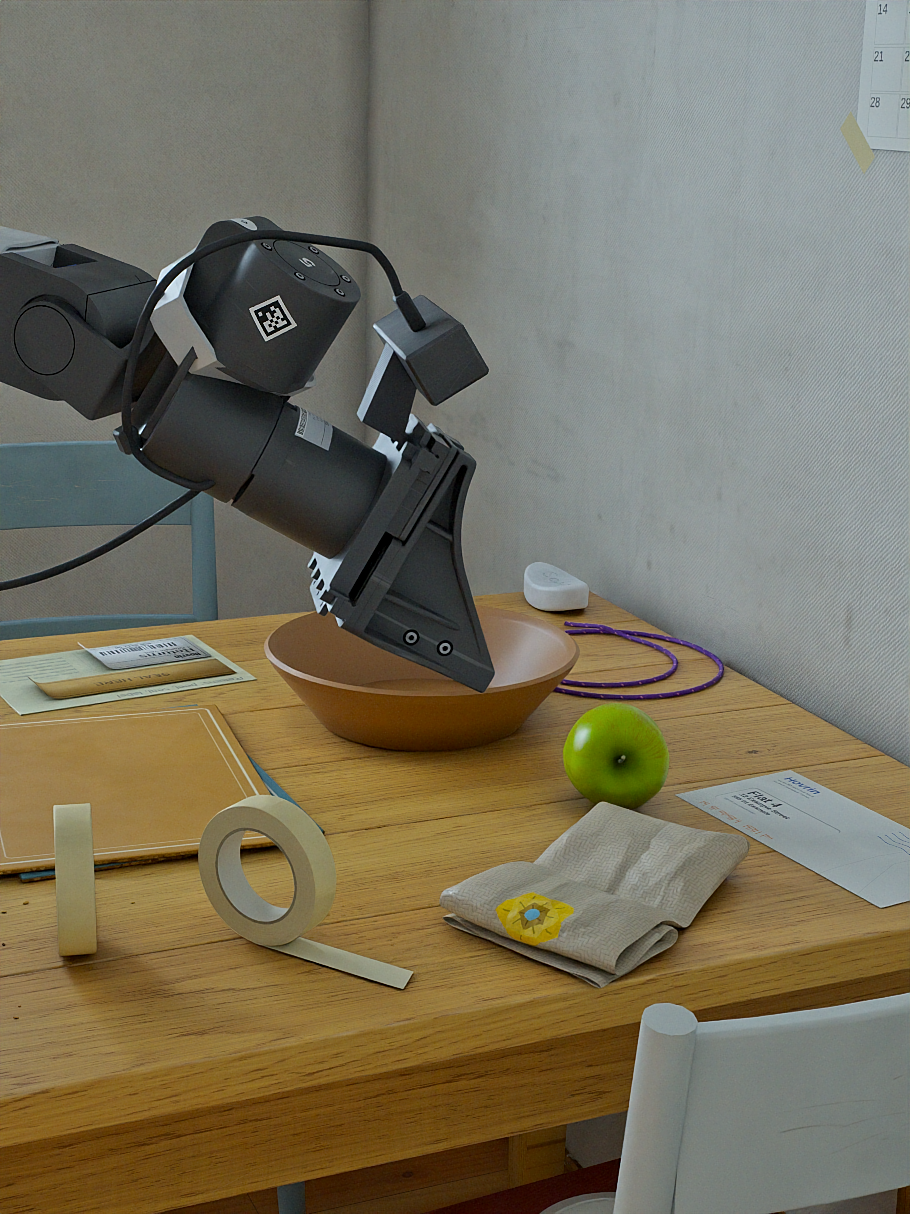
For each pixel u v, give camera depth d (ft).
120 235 7.705
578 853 4.019
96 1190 3.428
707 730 4.950
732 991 3.673
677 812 4.388
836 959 3.758
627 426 6.081
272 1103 3.529
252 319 2.674
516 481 6.917
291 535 2.867
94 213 7.640
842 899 3.938
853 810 4.410
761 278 5.269
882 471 4.824
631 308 5.985
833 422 5.007
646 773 4.282
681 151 5.611
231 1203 6.976
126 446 2.775
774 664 5.386
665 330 5.796
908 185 4.620
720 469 5.567
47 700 5.057
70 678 5.245
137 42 7.528
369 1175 7.173
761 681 5.460
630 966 3.561
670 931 3.685
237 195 7.854
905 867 4.092
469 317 7.182
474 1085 3.704
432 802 4.416
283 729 4.886
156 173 7.696
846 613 5.030
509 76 6.664
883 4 4.633
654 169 5.770
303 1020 3.383
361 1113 3.615
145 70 7.570
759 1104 2.684
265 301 2.659
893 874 4.054
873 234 4.769
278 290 2.650
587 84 6.125
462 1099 3.701
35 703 5.031
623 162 5.948
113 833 4.120
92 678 5.235
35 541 7.903
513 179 6.709
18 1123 3.134
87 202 7.617
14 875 3.964
